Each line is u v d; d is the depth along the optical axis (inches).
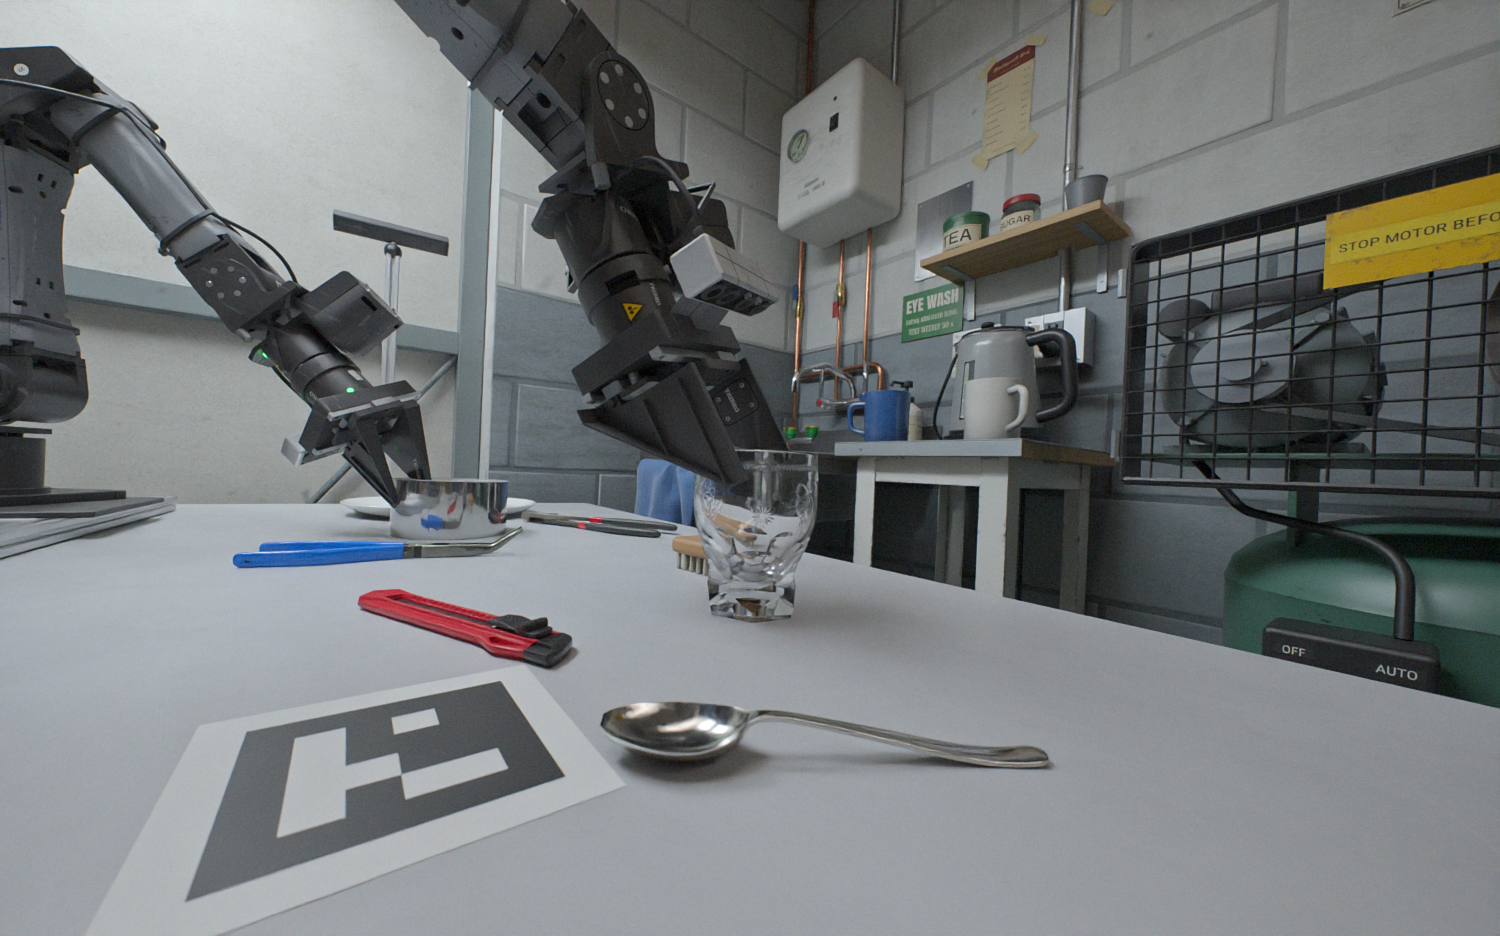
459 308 44.30
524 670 8.37
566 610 11.90
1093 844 4.88
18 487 19.05
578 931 3.75
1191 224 33.94
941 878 4.38
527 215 43.98
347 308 20.63
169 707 6.72
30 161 18.79
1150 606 35.03
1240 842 4.99
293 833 4.58
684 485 37.66
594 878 4.23
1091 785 5.83
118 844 4.38
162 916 3.72
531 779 5.50
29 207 18.98
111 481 33.29
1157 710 7.87
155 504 24.98
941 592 15.42
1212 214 33.13
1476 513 25.07
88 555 15.63
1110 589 36.84
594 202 12.40
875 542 53.28
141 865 4.16
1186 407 20.91
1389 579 15.70
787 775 5.78
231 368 36.52
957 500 44.10
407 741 6.13
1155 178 35.56
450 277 44.62
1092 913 4.09
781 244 61.56
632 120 12.09
